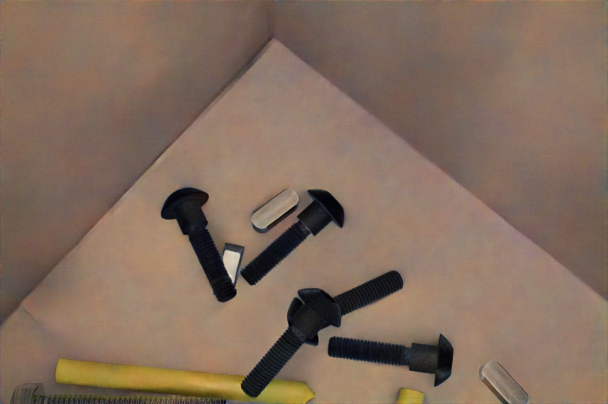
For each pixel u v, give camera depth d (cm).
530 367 37.5
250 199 38.9
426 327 37.8
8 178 29.5
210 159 39.3
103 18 27.4
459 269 38.4
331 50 37.5
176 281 38.0
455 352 37.6
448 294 38.1
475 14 28.1
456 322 37.9
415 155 39.6
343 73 38.5
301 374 37.2
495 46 28.7
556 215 35.2
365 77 37.3
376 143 39.7
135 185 39.0
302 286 38.1
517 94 30.1
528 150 32.6
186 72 35.6
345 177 39.3
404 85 35.4
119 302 37.7
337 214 37.2
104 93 30.9
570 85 27.5
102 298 37.8
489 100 31.7
